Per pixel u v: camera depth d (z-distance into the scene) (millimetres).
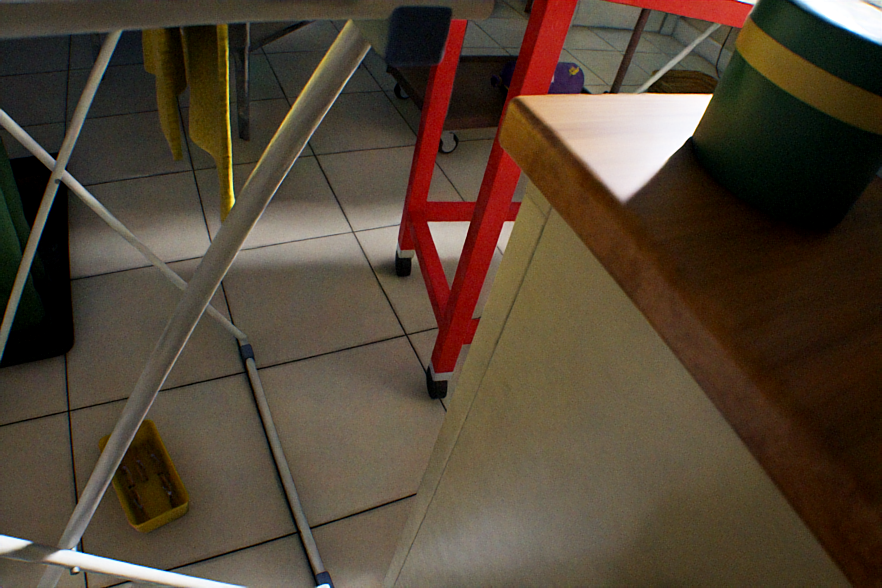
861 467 158
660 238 218
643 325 243
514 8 3032
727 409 194
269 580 897
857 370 189
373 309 1354
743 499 207
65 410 1018
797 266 226
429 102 1107
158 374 345
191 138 363
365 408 1168
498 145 807
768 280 214
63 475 933
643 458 256
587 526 304
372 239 1519
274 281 1353
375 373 1232
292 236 1469
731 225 236
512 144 282
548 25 669
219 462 1022
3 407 989
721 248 222
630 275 227
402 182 1715
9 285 979
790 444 173
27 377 1043
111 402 1054
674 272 209
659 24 3242
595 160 249
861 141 216
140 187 1488
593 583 308
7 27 154
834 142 218
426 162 1208
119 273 1273
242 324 1249
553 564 343
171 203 1468
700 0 685
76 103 1705
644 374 247
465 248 952
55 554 418
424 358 1285
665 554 251
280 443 1076
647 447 252
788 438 173
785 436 174
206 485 986
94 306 1196
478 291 997
